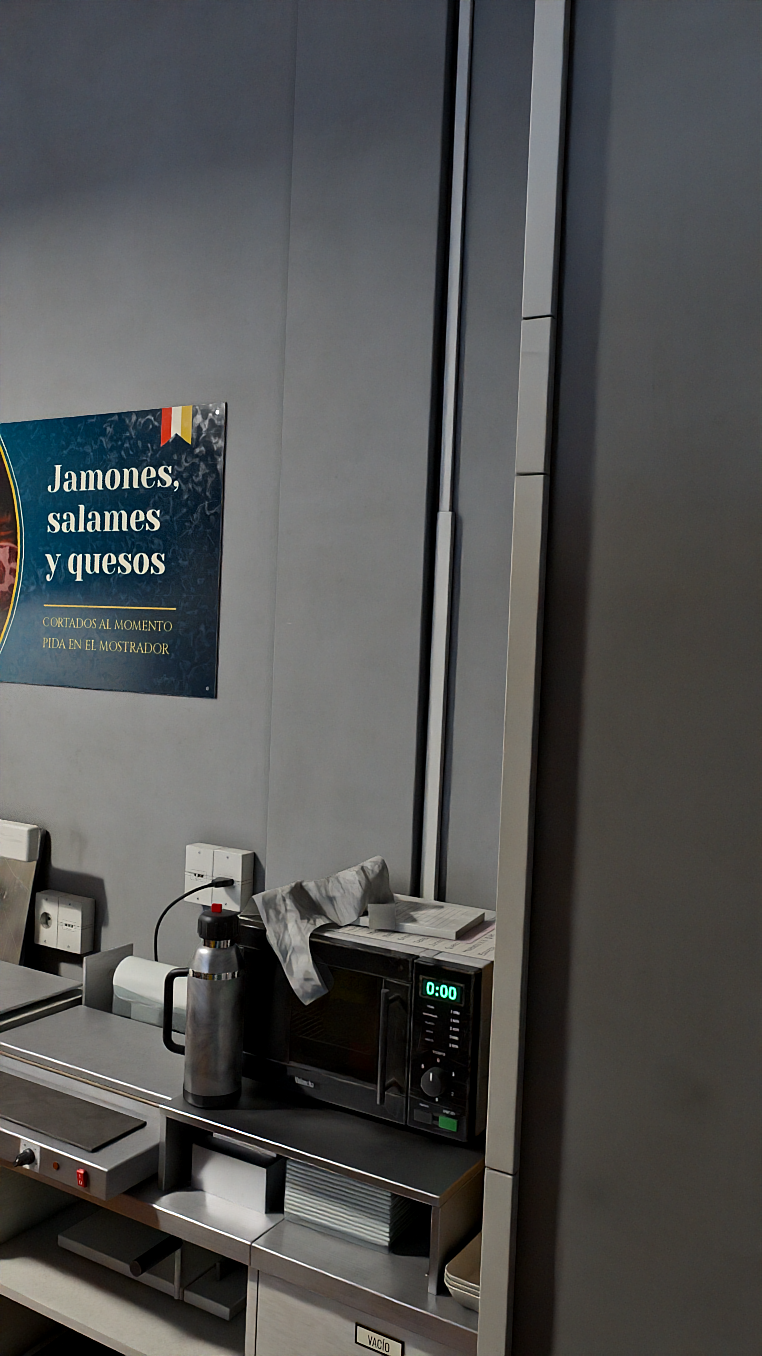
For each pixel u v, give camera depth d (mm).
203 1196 1727
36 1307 1865
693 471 993
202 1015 1721
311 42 2184
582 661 1047
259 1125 1676
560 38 1039
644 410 1016
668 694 1005
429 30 2049
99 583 2520
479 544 2039
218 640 2352
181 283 2401
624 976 1027
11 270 2674
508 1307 1072
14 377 2669
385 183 2098
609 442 1033
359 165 2128
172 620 2410
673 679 1003
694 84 992
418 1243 1617
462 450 2056
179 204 2404
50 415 2607
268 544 2284
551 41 1044
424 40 2055
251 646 2307
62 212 2585
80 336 2556
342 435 2149
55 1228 2093
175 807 2414
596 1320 1041
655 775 1011
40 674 2619
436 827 2068
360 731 2130
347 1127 1681
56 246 2595
